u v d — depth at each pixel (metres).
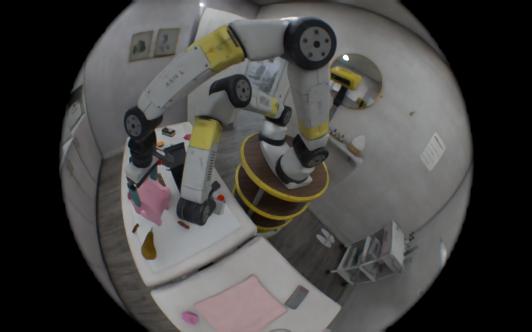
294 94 0.274
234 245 0.470
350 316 0.296
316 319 0.215
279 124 0.662
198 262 0.354
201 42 0.109
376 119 0.768
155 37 0.575
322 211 1.447
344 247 1.237
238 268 0.390
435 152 0.352
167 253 0.319
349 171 1.088
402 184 0.678
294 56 0.149
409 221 0.596
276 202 0.756
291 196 0.540
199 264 0.351
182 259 0.333
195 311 0.173
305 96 0.234
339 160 1.143
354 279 0.708
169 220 0.427
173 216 0.449
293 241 1.203
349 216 1.173
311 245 1.204
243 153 0.653
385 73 0.548
